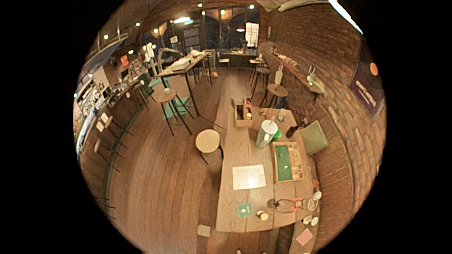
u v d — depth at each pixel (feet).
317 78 2.858
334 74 1.796
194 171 3.964
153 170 3.692
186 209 2.693
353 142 1.066
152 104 7.467
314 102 3.276
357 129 0.951
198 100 7.453
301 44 3.319
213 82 9.437
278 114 2.959
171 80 10.728
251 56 11.291
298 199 1.263
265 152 2.132
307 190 1.348
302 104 4.264
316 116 2.981
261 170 1.850
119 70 6.530
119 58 5.560
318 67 2.621
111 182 1.938
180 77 11.056
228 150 2.196
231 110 3.078
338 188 1.027
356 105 0.990
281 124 2.681
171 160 4.226
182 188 3.351
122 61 6.454
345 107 1.515
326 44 1.625
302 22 2.354
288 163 1.864
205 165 4.193
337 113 1.919
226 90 8.337
